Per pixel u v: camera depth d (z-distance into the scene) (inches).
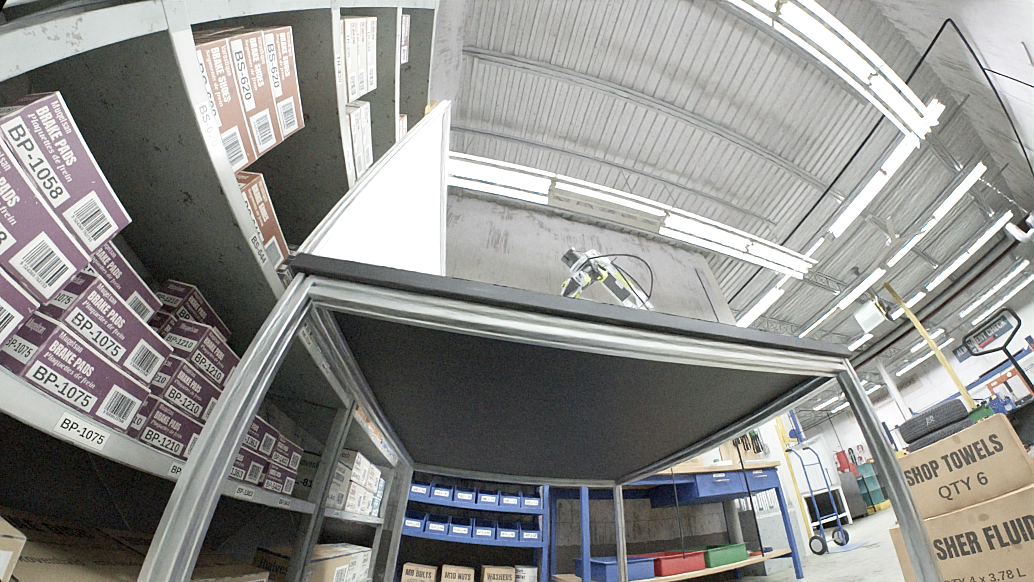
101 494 13.57
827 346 18.30
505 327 14.39
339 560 39.04
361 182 19.32
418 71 44.17
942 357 132.61
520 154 160.53
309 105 23.13
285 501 23.51
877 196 153.34
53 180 5.13
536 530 72.49
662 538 81.62
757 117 132.13
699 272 189.16
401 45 33.21
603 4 104.77
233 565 17.97
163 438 11.84
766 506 85.78
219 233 16.18
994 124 77.34
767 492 89.63
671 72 123.81
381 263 26.61
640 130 146.06
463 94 137.45
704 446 31.89
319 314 14.61
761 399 23.85
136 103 9.13
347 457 46.49
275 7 12.49
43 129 4.26
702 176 161.94
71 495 10.77
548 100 139.14
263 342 11.10
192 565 5.73
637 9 103.90
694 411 25.33
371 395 24.18
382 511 65.99
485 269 144.28
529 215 183.61
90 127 9.25
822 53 102.01
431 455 41.30
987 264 142.06
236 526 32.51
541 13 109.15
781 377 20.67
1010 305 182.20
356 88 26.82
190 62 8.97
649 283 167.28
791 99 122.65
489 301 14.88
